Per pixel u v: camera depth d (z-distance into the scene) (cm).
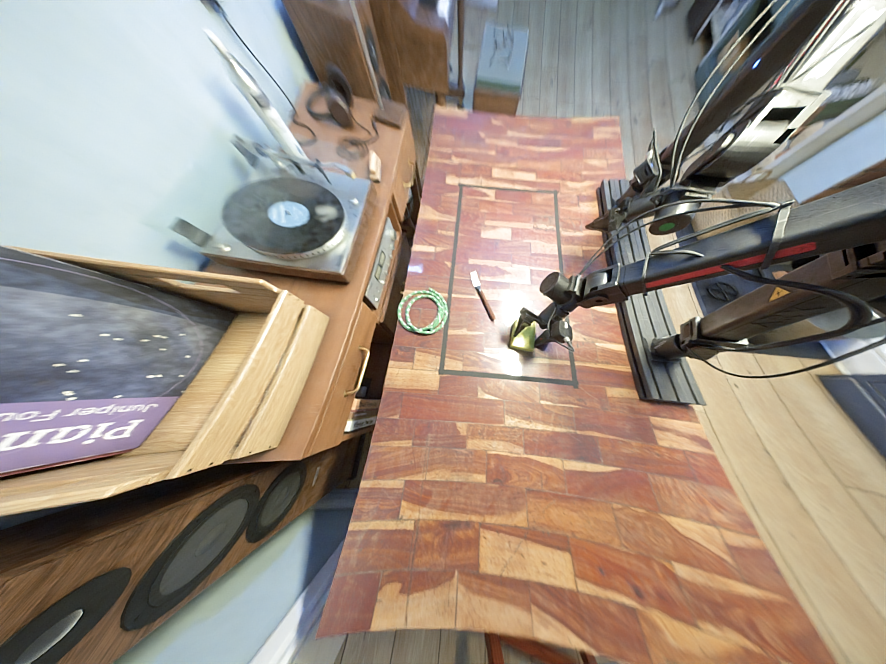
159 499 51.4
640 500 52.5
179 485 58.1
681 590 48.5
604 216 60.1
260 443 48.3
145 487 61.0
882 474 131.7
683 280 36.5
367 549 46.5
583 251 79.0
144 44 65.7
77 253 55.6
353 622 43.9
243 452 45.5
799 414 138.9
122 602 45.6
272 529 67.8
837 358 33.9
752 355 150.3
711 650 46.8
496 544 47.7
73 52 58.0
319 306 65.9
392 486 49.9
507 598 45.6
